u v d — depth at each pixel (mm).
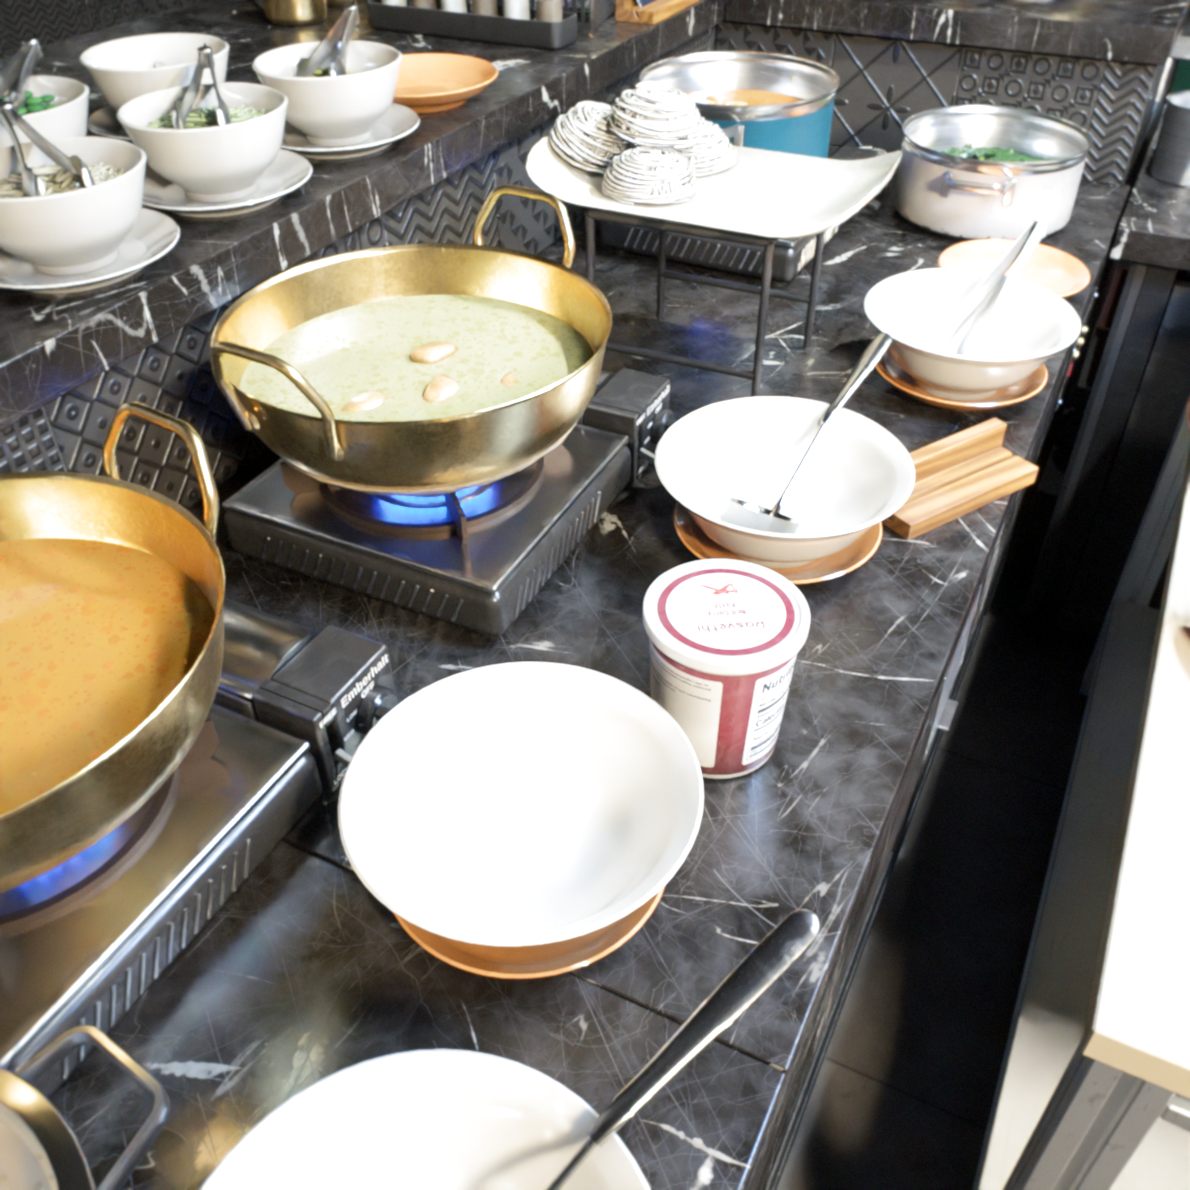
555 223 1500
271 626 768
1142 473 1754
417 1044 620
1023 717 1881
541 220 1464
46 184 880
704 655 690
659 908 687
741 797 755
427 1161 527
